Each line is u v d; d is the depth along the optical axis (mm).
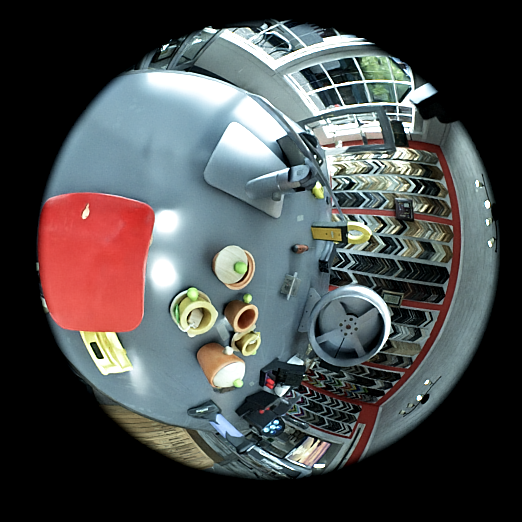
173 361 133
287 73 480
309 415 933
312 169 134
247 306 202
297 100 889
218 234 195
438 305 593
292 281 334
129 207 80
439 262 668
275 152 265
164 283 137
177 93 70
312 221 451
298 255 395
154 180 109
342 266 1618
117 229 71
